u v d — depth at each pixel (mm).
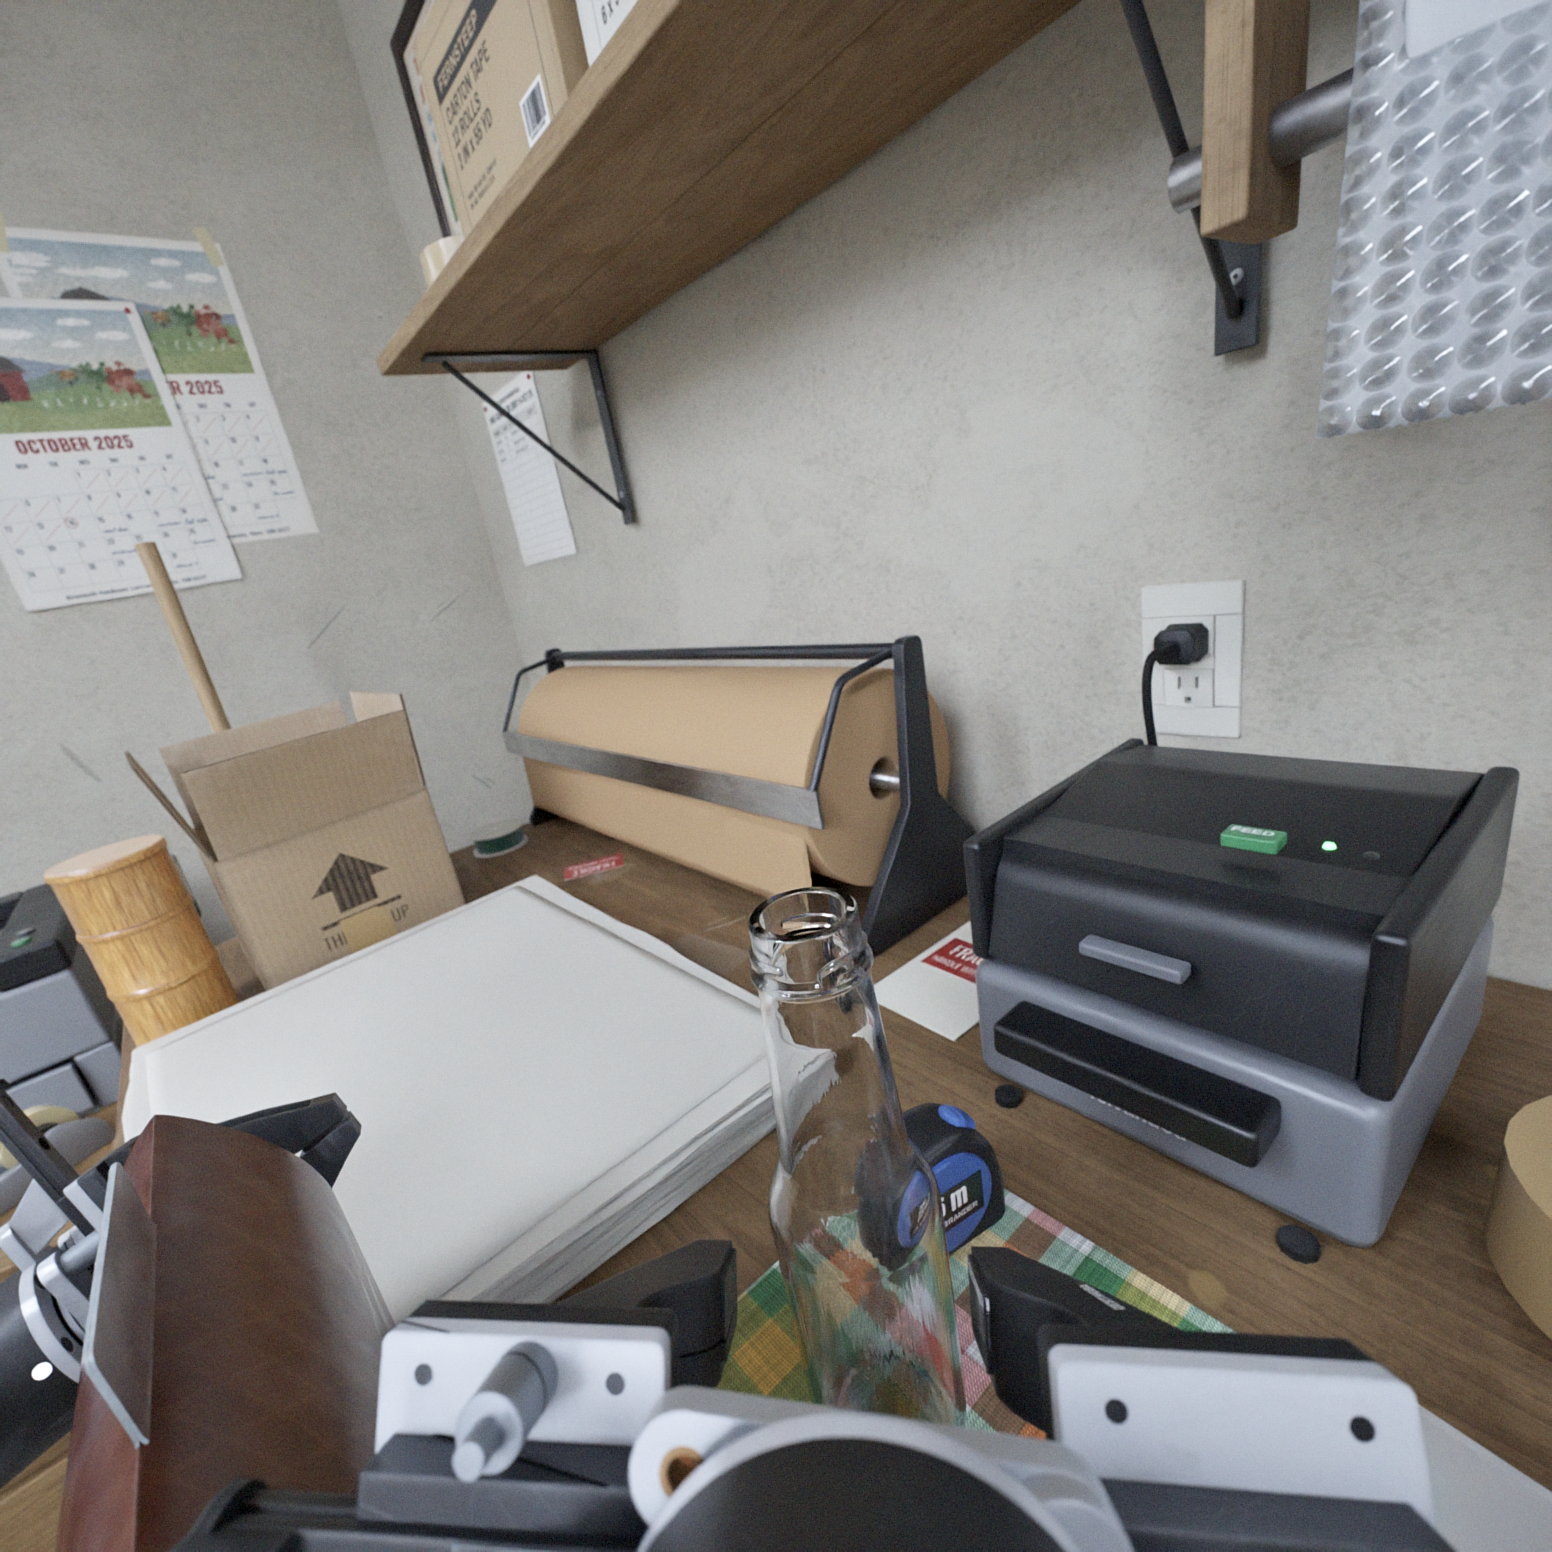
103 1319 139
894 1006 566
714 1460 82
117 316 1119
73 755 1162
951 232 596
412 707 1455
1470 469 421
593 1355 107
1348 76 288
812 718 627
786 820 630
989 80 539
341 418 1312
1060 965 408
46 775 1147
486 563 1501
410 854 823
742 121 526
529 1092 504
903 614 765
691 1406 89
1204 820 402
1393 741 488
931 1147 350
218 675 1258
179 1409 144
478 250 646
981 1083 477
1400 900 301
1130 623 592
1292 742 533
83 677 1156
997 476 636
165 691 1219
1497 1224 306
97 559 1143
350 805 773
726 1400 91
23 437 1078
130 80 1098
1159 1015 379
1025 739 704
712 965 677
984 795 764
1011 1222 380
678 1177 434
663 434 964
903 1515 68
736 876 744
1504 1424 273
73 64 1061
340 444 1317
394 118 1218
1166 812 419
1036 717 687
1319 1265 335
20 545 1092
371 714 901
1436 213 225
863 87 515
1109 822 429
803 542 839
